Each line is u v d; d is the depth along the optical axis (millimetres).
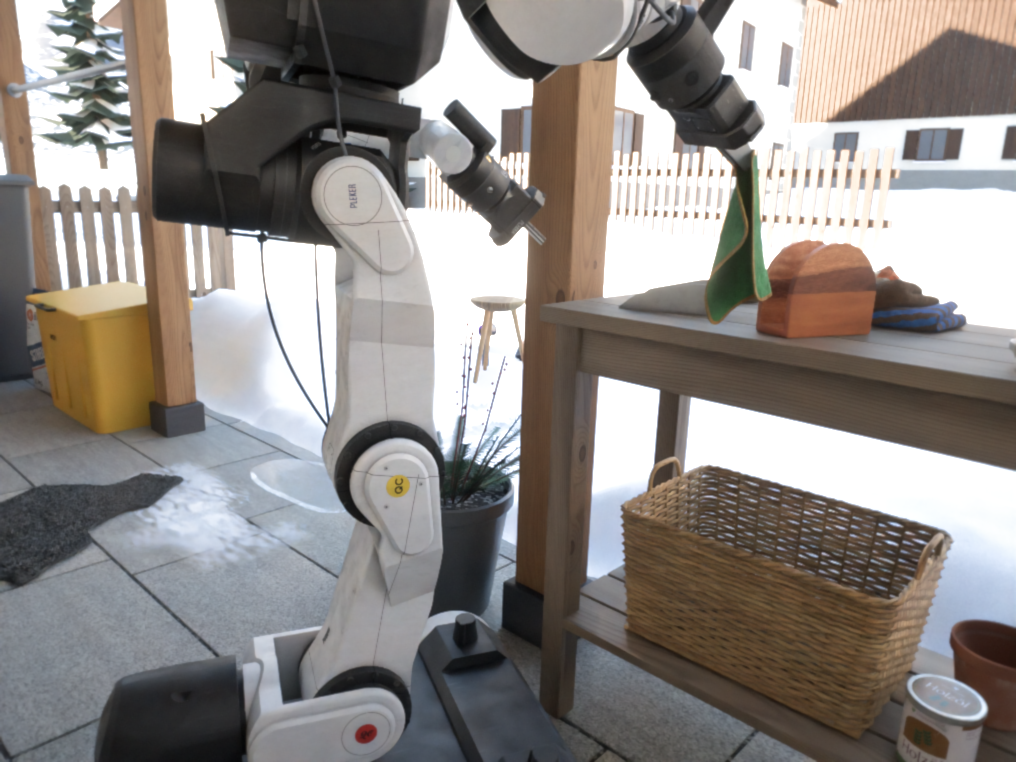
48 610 1777
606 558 2053
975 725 995
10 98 3871
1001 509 1837
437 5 819
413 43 813
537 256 1527
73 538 2100
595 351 1261
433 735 1163
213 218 846
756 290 943
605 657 1657
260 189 833
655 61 807
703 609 1241
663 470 1614
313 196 839
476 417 3243
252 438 3021
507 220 1325
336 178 832
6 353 3708
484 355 4227
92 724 1409
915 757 1035
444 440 3052
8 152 3917
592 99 1425
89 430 3061
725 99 844
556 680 1440
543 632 1444
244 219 854
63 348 3103
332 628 1061
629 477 2383
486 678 1268
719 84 848
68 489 2430
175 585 1903
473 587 1740
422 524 959
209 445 2926
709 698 1203
